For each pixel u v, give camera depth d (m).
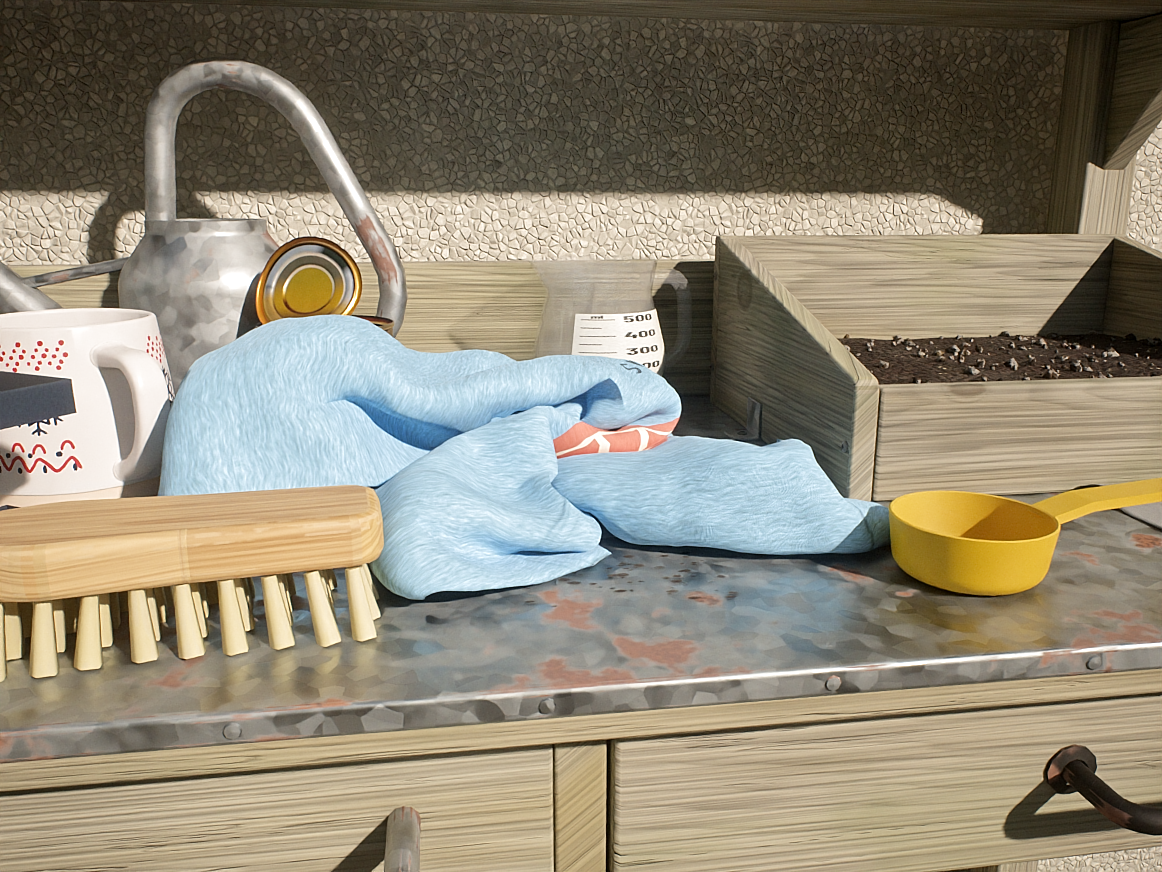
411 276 0.723
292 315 0.572
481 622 0.364
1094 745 0.384
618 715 0.322
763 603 0.381
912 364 0.632
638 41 0.745
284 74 0.711
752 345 0.647
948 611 0.374
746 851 0.370
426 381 0.504
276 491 0.372
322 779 0.337
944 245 0.741
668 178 0.774
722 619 0.367
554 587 0.397
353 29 0.711
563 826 0.357
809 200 0.797
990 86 0.797
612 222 0.776
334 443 0.445
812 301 0.736
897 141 0.796
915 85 0.787
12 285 0.629
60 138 0.699
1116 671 0.349
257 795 0.334
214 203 0.726
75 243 0.717
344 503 0.358
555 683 0.318
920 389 0.496
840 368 0.507
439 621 0.365
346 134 0.728
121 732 0.295
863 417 0.494
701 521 0.417
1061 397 0.509
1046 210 0.832
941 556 0.382
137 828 0.331
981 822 0.385
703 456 0.432
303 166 0.729
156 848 0.333
